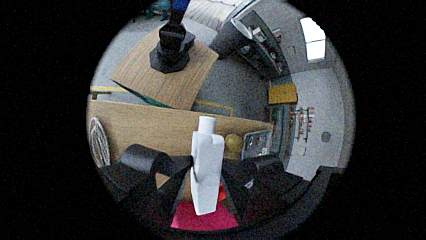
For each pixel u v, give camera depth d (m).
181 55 0.257
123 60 0.114
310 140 1.413
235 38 0.748
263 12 0.441
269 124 0.627
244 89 1.740
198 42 0.331
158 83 0.249
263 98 2.388
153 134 0.169
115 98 0.389
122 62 0.114
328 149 0.817
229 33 0.693
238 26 0.623
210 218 0.152
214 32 1.170
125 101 0.495
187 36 0.242
